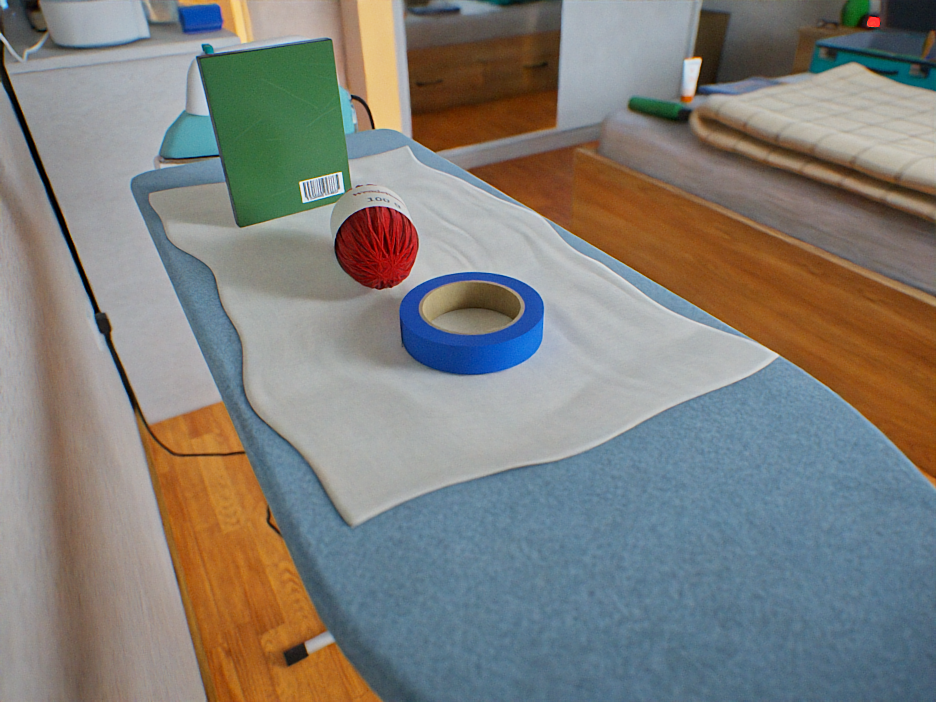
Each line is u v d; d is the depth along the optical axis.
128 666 0.602
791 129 1.705
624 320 0.546
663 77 3.745
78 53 1.329
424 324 0.499
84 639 0.483
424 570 0.352
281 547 1.458
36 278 0.862
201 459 1.691
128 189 1.495
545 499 0.391
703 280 2.026
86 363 1.090
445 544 0.366
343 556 0.361
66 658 0.424
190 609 1.281
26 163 1.238
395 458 0.420
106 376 1.361
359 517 0.381
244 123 0.667
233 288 0.605
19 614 0.366
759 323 1.889
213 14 1.462
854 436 0.428
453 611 0.332
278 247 0.674
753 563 0.351
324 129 0.716
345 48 3.369
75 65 1.326
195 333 0.564
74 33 1.336
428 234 0.690
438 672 0.306
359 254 0.545
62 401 0.737
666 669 0.305
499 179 3.244
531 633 0.321
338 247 0.578
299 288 0.603
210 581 1.390
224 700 1.185
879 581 0.340
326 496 0.397
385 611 0.333
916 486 0.392
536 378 0.485
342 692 1.191
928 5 2.455
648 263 2.218
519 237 0.679
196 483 1.622
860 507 0.380
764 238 1.788
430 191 0.787
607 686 0.299
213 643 1.275
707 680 0.300
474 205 0.749
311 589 0.353
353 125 1.002
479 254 0.650
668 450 0.422
